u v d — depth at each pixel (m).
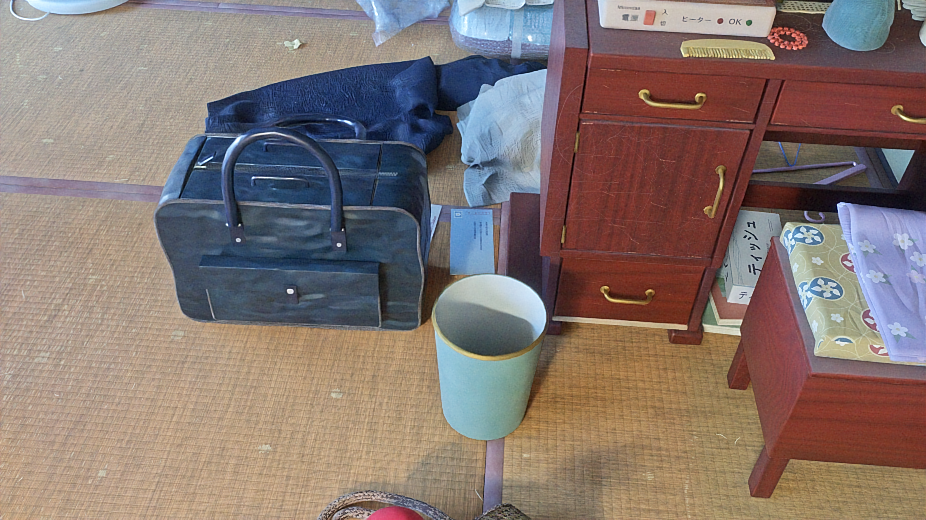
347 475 1.345
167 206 1.378
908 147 1.681
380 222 1.383
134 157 1.941
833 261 1.187
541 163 1.580
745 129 1.234
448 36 2.392
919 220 1.225
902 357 1.056
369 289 1.442
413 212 1.387
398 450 1.381
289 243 1.418
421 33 2.401
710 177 1.292
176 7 2.475
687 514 1.310
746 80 1.174
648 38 1.182
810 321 1.133
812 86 1.173
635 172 1.295
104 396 1.445
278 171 1.435
